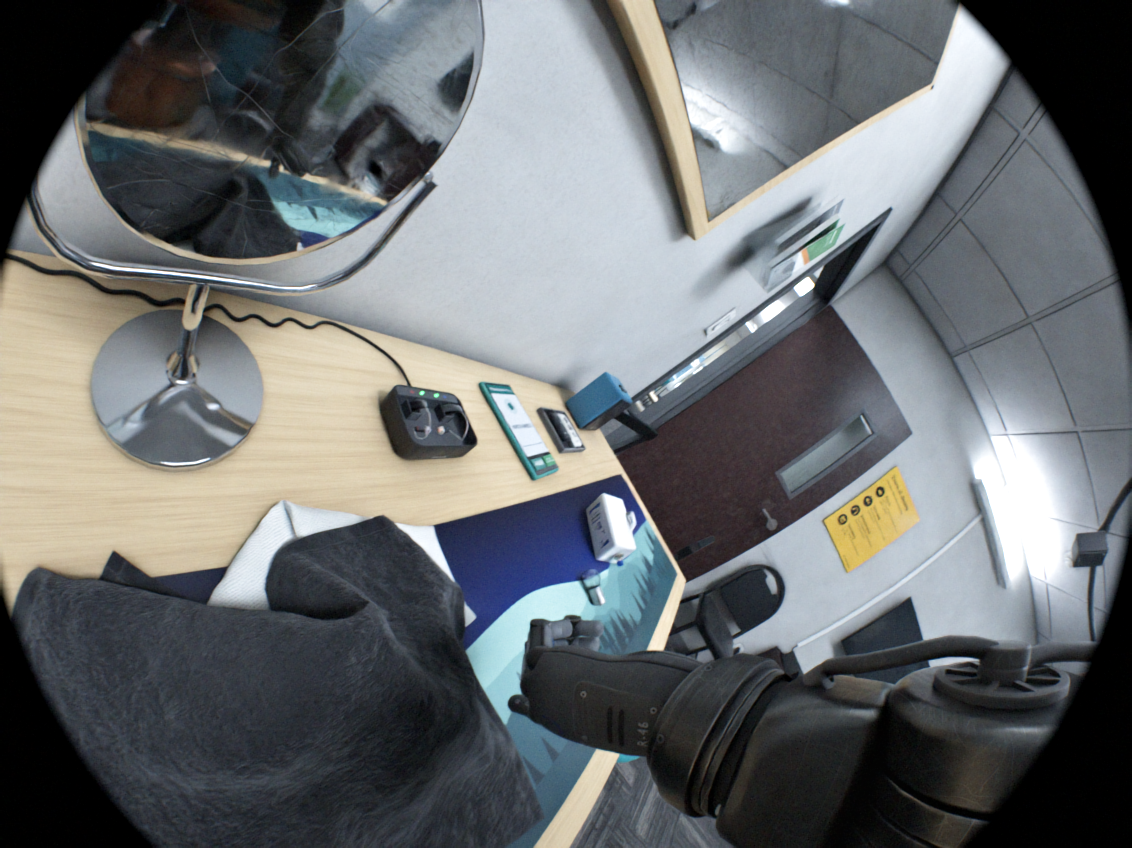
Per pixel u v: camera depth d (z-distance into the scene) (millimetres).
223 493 136
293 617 103
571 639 192
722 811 52
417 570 200
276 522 152
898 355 1472
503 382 537
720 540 1820
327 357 263
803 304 1665
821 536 1691
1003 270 591
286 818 53
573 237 380
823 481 1561
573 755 209
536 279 420
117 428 83
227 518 132
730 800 52
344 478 220
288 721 74
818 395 1592
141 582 70
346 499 212
